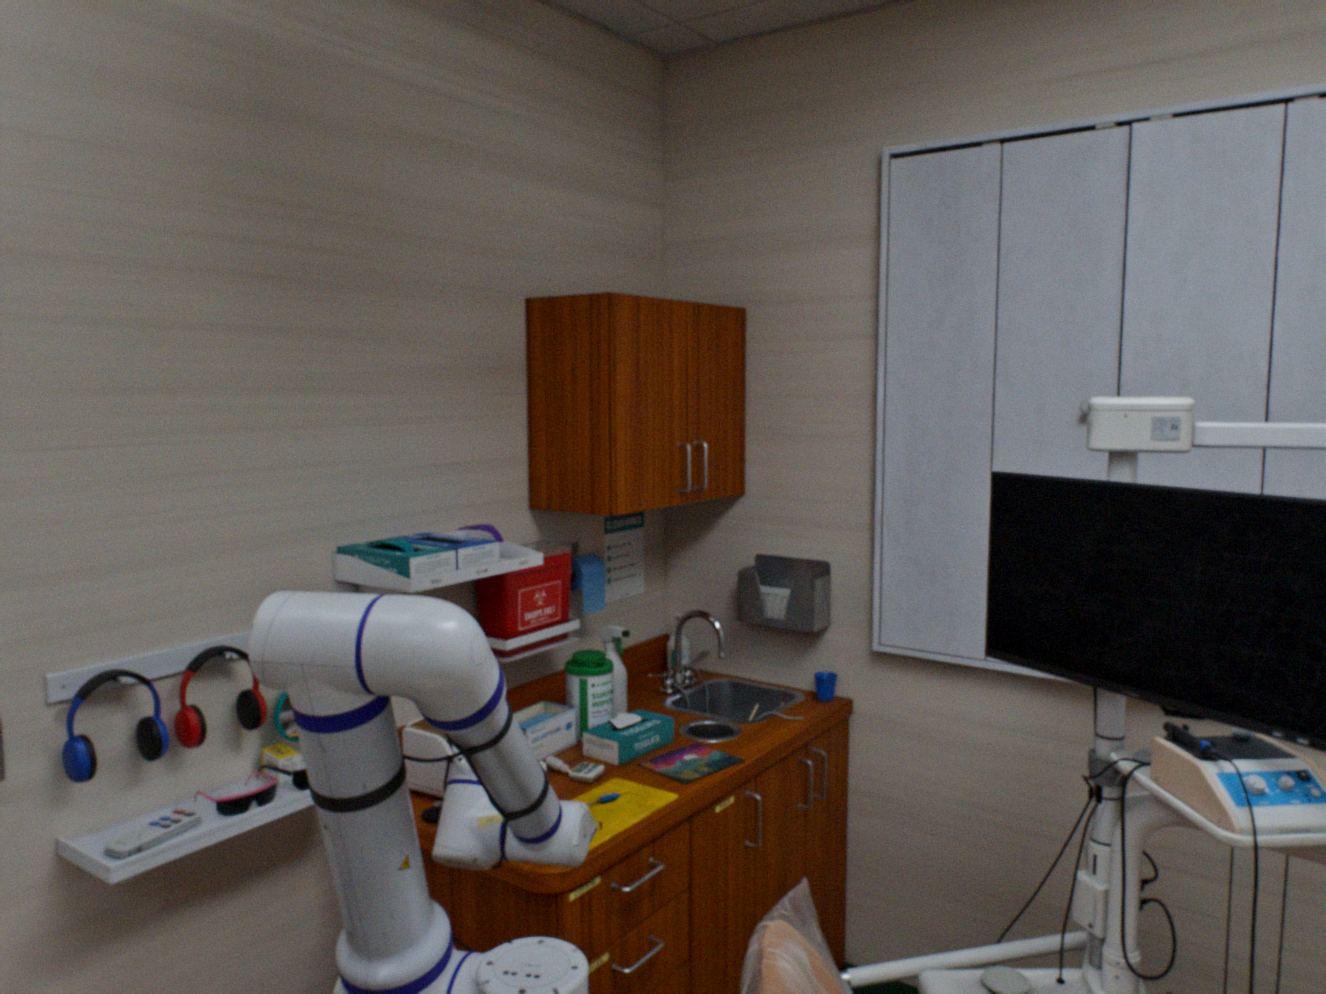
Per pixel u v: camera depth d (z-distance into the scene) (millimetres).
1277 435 1658
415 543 2241
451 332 2441
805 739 2661
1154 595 1634
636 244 3024
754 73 2905
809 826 2736
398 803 1288
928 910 2827
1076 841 2573
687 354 2747
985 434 2564
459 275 2452
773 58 2866
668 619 3263
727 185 2990
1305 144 2119
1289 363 2171
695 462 2812
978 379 2561
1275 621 1475
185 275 1891
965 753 2723
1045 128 2415
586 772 2302
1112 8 2352
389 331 2288
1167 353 2295
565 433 2603
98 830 1815
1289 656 1462
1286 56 2166
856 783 2922
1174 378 2292
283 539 2096
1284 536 1457
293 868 2165
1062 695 2560
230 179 1952
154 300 1846
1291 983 2320
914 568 2707
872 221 2739
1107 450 1730
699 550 3168
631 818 2098
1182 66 2280
